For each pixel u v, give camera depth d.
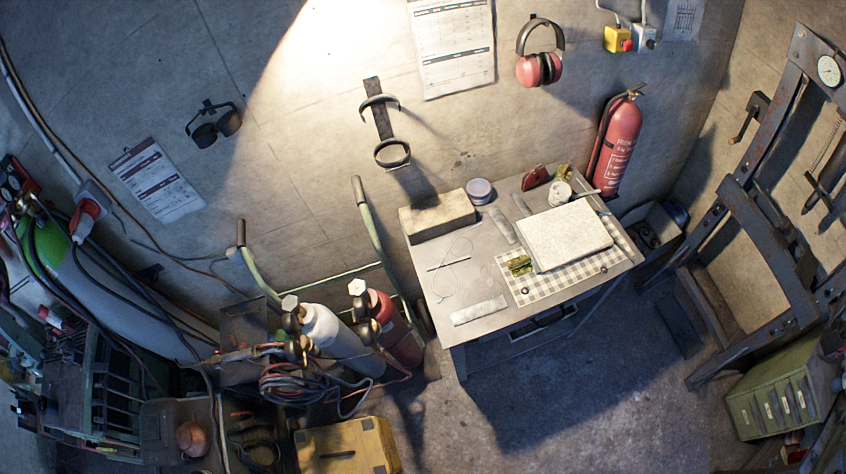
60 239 0.502
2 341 0.590
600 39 0.762
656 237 1.739
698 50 0.839
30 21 0.191
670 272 1.500
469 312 0.847
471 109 0.874
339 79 0.698
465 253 0.965
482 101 0.861
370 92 0.746
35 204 0.433
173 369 1.272
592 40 0.762
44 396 0.541
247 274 1.150
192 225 0.877
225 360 0.837
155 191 0.727
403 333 1.180
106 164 0.593
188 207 0.817
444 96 0.818
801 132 0.606
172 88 0.551
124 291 0.741
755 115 0.685
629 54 0.822
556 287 0.844
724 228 1.301
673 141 1.290
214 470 0.752
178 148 0.671
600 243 0.872
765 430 0.631
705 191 1.402
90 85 0.426
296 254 1.146
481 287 0.890
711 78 0.981
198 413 0.891
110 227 0.741
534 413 1.324
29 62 0.258
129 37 0.409
